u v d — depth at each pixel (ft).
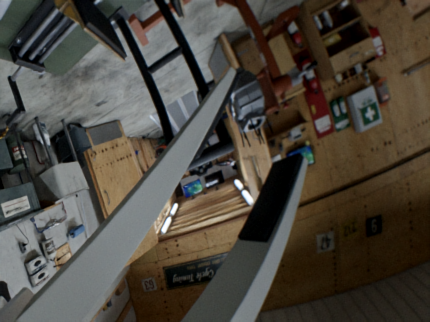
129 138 19.083
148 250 12.781
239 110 2.821
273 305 7.567
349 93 3.485
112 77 7.018
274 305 7.524
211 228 9.815
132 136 18.794
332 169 4.766
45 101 7.012
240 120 3.023
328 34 3.227
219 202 16.986
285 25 1.921
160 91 10.068
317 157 5.267
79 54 2.195
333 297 4.937
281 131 6.378
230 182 20.282
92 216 11.990
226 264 0.196
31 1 1.345
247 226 0.183
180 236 11.179
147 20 3.797
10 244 7.877
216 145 1.242
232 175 22.585
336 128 4.305
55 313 0.182
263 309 7.998
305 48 4.596
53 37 1.785
